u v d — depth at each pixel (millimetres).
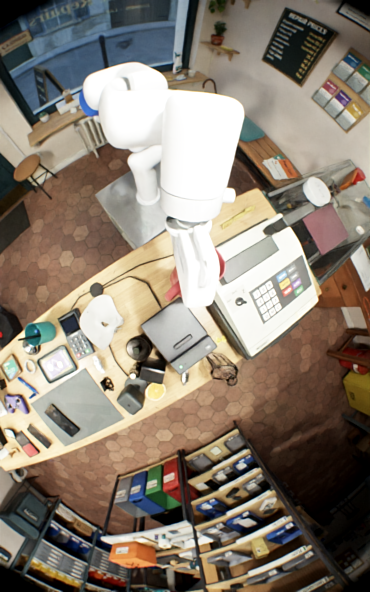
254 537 441
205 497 871
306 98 771
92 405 596
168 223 235
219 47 720
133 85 160
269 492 707
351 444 1740
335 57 333
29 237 1448
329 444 1756
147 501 1037
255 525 649
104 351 619
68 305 610
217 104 100
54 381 569
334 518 1448
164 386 617
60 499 1224
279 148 1332
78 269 1511
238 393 1632
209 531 626
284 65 631
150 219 863
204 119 110
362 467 1872
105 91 122
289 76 693
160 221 869
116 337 628
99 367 587
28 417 546
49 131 895
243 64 845
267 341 558
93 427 588
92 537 1024
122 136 148
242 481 906
